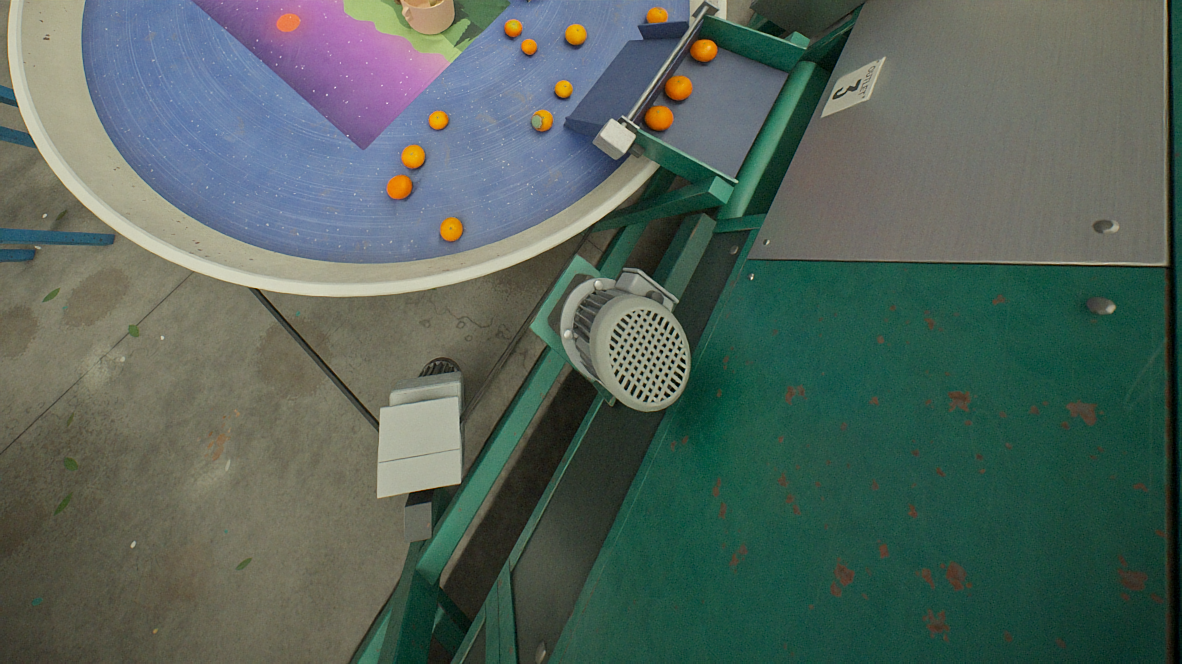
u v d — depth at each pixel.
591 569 0.454
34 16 0.998
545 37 1.210
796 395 0.368
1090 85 0.320
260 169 0.978
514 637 0.487
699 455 0.421
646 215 1.021
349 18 1.178
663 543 0.389
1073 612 0.178
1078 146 0.299
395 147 1.030
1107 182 0.269
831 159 0.561
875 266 0.385
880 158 0.476
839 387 0.338
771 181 0.782
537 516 0.621
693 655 0.301
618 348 0.468
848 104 0.610
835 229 0.464
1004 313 0.272
